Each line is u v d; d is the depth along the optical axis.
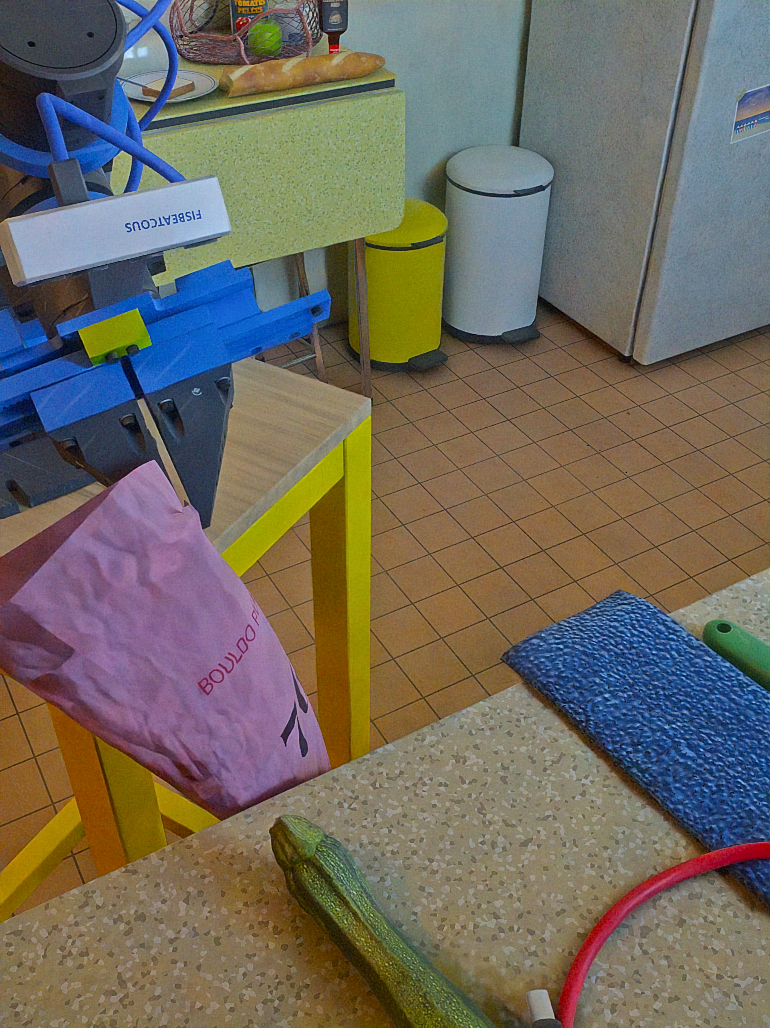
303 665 1.800
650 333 2.409
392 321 2.441
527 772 0.550
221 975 0.465
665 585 1.964
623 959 0.472
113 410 0.468
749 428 2.364
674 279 2.338
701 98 2.069
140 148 0.440
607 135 2.322
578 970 0.460
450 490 2.178
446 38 2.402
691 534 2.078
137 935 0.478
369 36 2.303
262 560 2.005
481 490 2.179
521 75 2.564
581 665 0.593
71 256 0.413
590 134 2.369
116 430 0.469
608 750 0.555
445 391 2.467
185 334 0.479
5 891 1.318
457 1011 0.420
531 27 2.430
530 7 2.468
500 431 2.344
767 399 2.456
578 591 1.949
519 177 2.383
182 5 2.065
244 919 0.485
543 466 2.245
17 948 0.473
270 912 0.488
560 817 0.529
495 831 0.523
